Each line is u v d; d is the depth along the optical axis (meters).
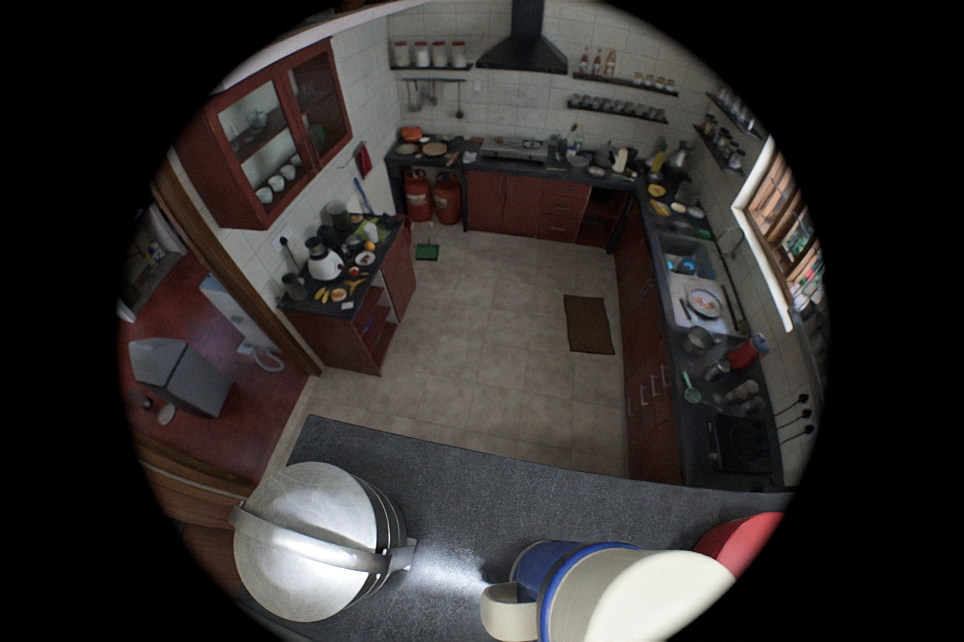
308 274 2.082
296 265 2.051
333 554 0.200
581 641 0.108
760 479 1.322
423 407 2.439
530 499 0.373
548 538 0.348
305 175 1.574
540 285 3.155
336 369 2.626
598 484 0.381
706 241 2.298
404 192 3.453
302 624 0.290
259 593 0.200
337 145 1.785
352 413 2.411
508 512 0.365
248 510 0.235
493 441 2.292
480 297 3.068
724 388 1.605
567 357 2.687
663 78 2.317
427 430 2.338
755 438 1.378
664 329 1.869
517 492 0.378
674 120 2.648
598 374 2.594
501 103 2.900
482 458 0.401
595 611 0.112
